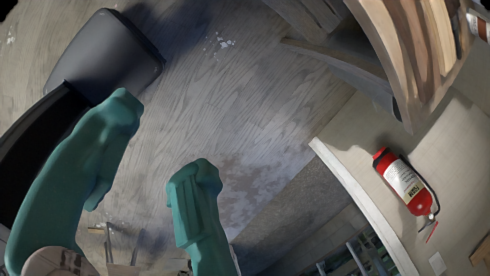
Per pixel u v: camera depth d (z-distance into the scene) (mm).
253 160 1358
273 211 1970
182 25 578
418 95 260
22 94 346
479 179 420
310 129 1289
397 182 718
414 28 123
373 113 1000
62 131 348
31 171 222
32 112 235
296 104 1099
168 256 2037
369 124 1021
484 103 302
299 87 1009
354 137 1102
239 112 1039
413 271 657
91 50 354
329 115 1234
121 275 1112
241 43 731
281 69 894
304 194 1916
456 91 495
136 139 936
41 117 269
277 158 1416
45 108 285
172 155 1109
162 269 2250
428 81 211
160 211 1443
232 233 2053
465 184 498
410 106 281
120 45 400
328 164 1223
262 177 1525
